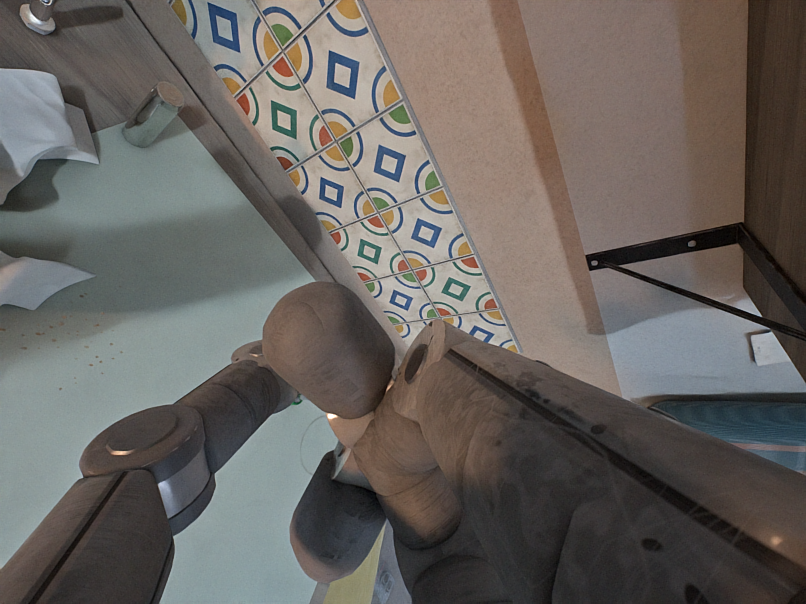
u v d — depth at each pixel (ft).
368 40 1.052
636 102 0.953
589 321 1.510
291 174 1.501
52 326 0.818
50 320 0.817
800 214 0.740
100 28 1.023
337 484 0.230
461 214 1.376
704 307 1.283
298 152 1.412
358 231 1.587
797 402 1.418
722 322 1.298
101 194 0.947
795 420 1.300
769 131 0.790
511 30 0.942
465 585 0.182
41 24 0.887
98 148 0.961
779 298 0.922
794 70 0.655
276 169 1.549
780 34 0.673
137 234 1.002
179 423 0.202
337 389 0.186
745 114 0.892
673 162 1.015
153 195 1.057
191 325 1.080
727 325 1.299
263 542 1.144
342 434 0.211
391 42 1.061
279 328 0.174
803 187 0.708
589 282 1.380
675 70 0.883
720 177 1.000
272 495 1.201
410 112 1.165
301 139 1.366
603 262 1.266
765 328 1.255
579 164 1.106
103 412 0.866
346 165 1.374
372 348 0.194
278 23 1.109
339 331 0.176
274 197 1.668
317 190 1.510
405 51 1.064
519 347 1.752
